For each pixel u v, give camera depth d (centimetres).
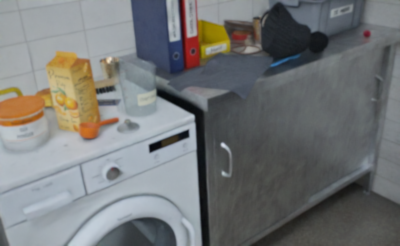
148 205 127.3
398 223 209.0
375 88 201.5
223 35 172.9
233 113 144.8
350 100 191.6
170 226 136.7
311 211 220.5
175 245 141.7
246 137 153.1
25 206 107.3
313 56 162.2
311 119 174.1
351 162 211.2
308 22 177.4
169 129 127.9
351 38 181.5
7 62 149.1
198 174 151.8
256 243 201.3
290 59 160.3
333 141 194.4
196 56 156.9
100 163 116.7
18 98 121.0
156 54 157.0
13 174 106.1
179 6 145.1
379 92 204.3
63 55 120.3
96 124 122.9
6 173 106.7
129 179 125.2
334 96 182.7
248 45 177.8
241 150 153.8
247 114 149.3
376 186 230.4
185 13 147.5
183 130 131.2
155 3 146.4
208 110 132.3
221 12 199.6
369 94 200.0
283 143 167.9
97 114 129.2
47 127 119.8
